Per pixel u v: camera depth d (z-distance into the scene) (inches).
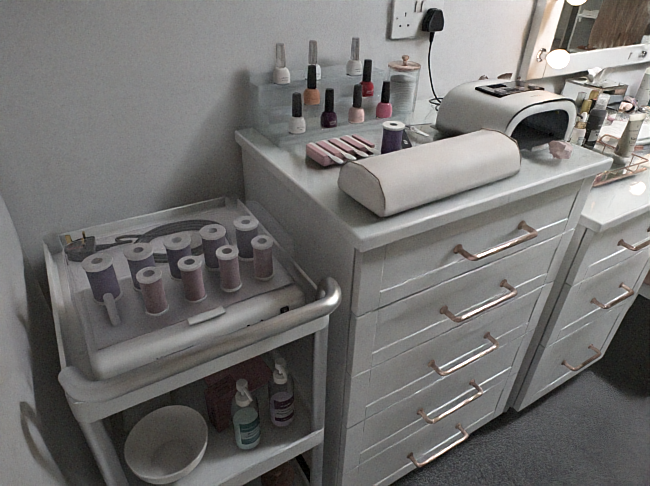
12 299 23.64
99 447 22.38
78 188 32.44
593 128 46.53
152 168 34.52
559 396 58.29
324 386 30.23
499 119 31.27
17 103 28.09
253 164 35.80
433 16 39.52
